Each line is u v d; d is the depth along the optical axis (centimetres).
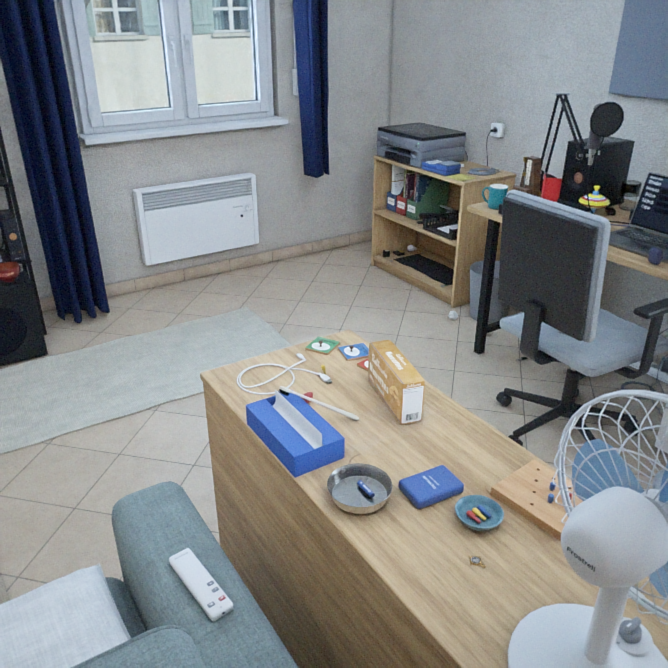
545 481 121.2
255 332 341.6
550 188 294.3
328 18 392.4
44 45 289.4
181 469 242.2
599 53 301.2
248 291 391.2
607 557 69.4
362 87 423.4
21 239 315.8
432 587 101.5
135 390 290.8
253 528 155.1
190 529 132.1
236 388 154.0
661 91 277.6
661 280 302.7
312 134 382.2
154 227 373.7
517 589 101.1
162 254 382.6
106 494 230.0
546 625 92.9
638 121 293.3
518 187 292.7
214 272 416.1
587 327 211.8
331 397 150.4
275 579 150.3
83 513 221.5
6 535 212.4
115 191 363.8
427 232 371.5
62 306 354.0
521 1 330.4
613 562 69.2
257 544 155.5
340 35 400.9
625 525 70.2
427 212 386.6
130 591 141.6
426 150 362.1
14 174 333.0
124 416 273.3
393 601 102.3
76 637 115.5
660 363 292.9
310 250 449.8
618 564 69.1
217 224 394.3
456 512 113.2
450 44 378.9
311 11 350.3
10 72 292.4
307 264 431.3
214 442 165.2
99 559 203.2
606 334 238.1
